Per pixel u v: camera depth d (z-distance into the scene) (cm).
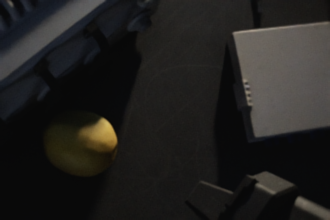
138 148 50.4
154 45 53.0
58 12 43.8
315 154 52.1
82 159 44.1
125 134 50.6
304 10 55.8
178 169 50.3
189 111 51.8
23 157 49.0
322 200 51.0
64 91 46.3
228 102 52.4
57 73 46.1
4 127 41.4
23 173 48.6
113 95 51.4
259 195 28.5
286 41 51.9
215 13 54.6
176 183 49.9
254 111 49.8
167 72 52.5
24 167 48.8
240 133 51.8
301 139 51.0
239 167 50.9
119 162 49.8
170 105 51.7
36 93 45.7
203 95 52.3
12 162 48.8
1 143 44.8
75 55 46.7
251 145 51.6
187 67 52.8
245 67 50.8
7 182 48.3
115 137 46.2
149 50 52.9
